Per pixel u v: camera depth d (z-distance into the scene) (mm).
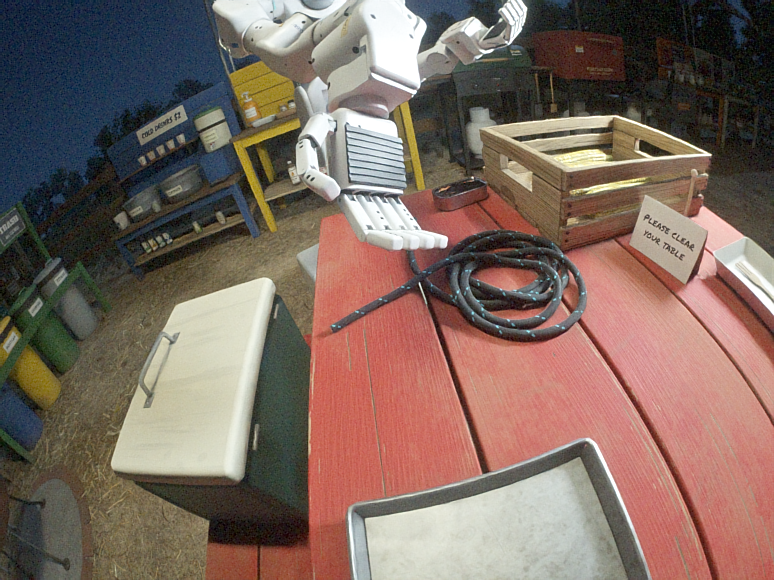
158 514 858
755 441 121
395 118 2640
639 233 351
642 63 1786
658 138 414
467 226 499
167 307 2104
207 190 2288
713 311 242
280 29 441
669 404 197
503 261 395
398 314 381
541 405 246
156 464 309
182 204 2306
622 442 193
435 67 715
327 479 240
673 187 342
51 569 471
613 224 373
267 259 2250
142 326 1985
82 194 2630
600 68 1950
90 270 3913
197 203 2355
